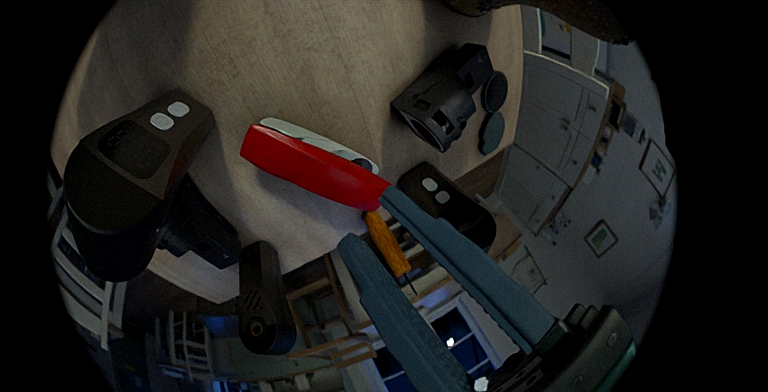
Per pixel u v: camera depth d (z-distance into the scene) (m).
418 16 0.122
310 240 0.261
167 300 1.190
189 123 0.080
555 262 1.410
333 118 0.166
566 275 1.247
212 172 0.147
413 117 0.140
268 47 0.105
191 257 0.191
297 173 0.138
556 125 0.946
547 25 0.431
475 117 0.231
